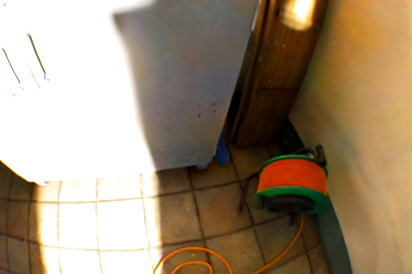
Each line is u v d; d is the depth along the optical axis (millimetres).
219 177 700
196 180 683
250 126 692
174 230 556
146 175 672
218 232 565
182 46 252
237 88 800
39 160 391
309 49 465
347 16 312
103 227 521
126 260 463
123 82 281
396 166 251
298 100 668
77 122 324
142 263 467
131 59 249
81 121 326
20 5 92
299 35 422
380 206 292
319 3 335
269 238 556
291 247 531
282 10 348
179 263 484
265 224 591
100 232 507
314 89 564
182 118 400
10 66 156
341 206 460
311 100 591
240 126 709
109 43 214
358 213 377
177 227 564
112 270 429
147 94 318
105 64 241
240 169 731
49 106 264
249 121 668
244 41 263
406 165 216
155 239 527
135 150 466
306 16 372
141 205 597
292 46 451
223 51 275
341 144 469
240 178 705
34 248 379
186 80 313
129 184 640
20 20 111
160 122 395
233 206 630
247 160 761
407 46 150
